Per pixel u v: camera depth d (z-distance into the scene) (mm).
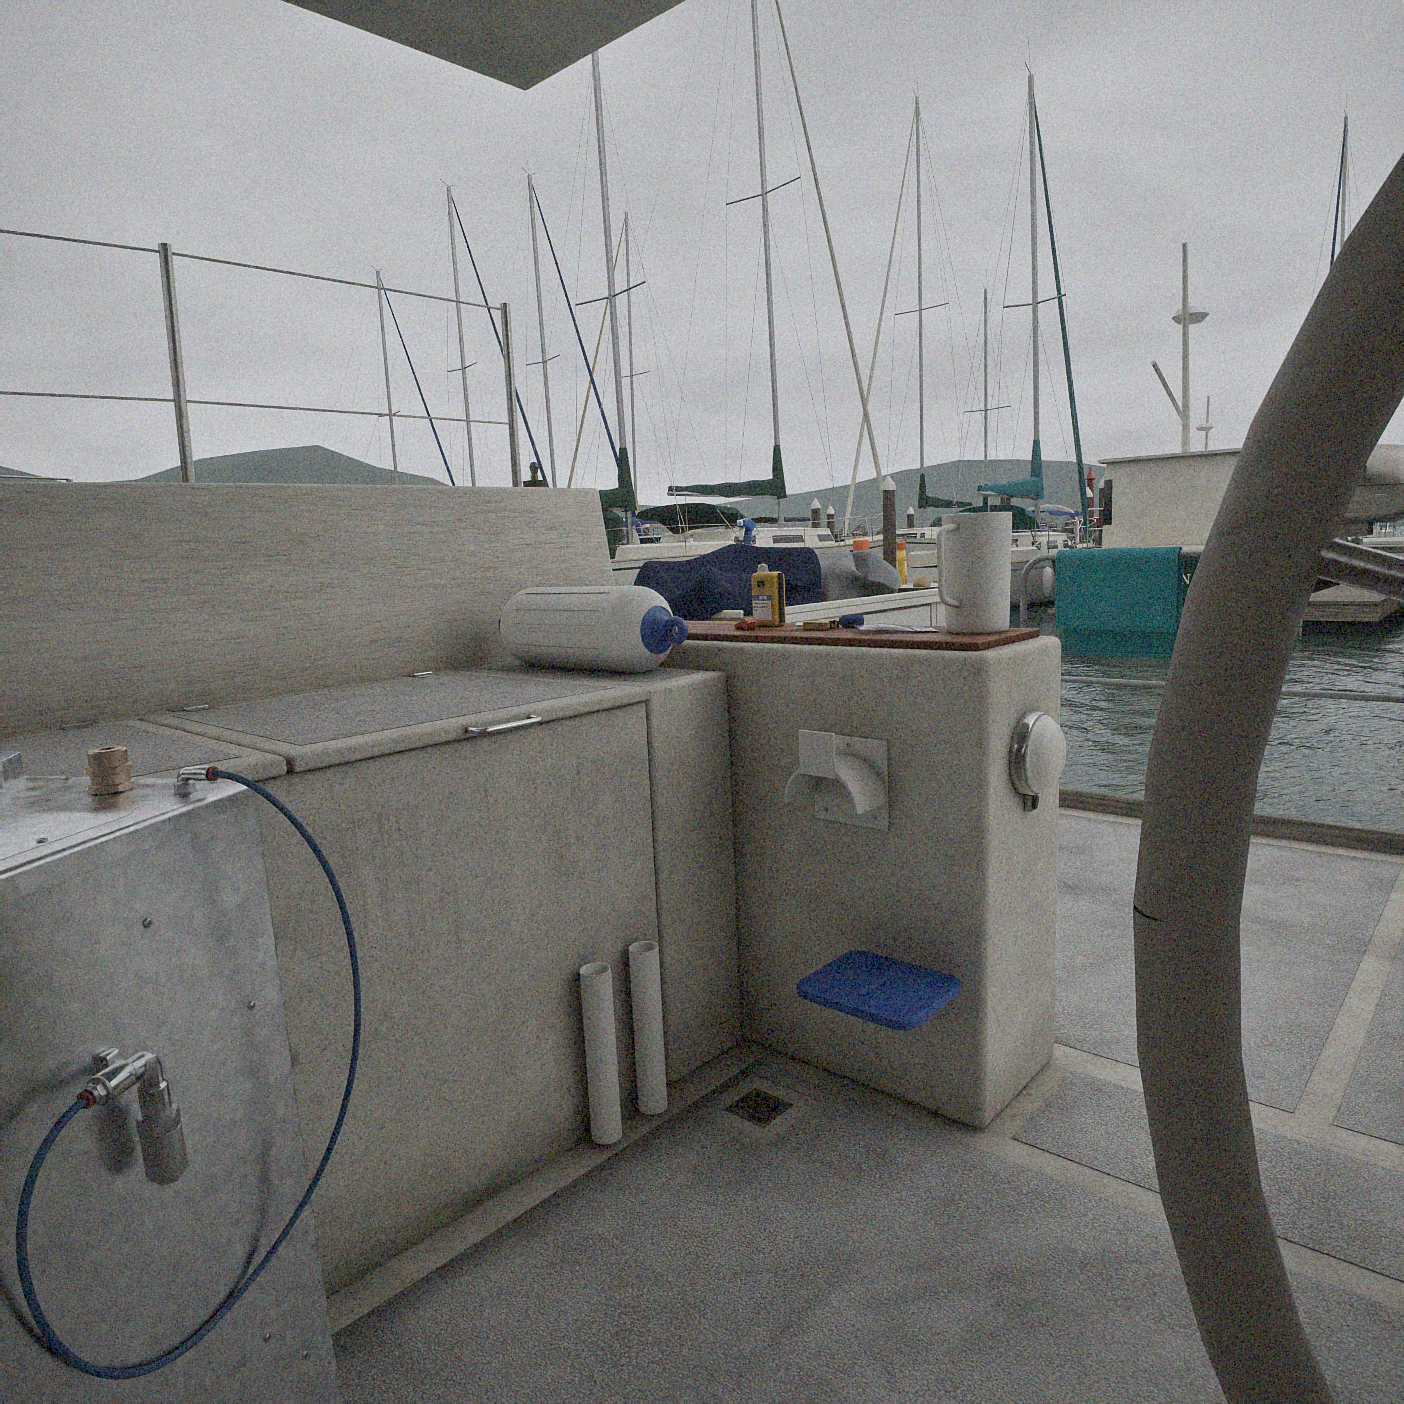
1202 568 266
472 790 1390
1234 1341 283
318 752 1198
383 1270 1320
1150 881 285
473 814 1394
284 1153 684
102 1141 529
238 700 1695
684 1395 1096
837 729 1652
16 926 481
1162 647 3142
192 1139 597
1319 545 248
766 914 1824
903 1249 1317
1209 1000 279
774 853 1788
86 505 1557
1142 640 3183
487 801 1411
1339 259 234
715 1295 1250
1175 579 3033
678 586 2710
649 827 1668
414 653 1979
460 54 2177
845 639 1650
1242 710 262
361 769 1258
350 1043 1271
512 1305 1246
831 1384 1101
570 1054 1567
